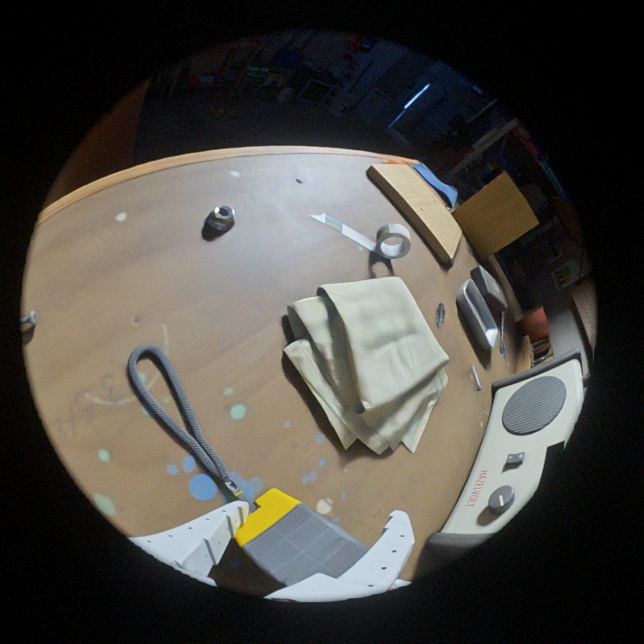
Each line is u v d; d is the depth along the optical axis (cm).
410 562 11.8
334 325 15.7
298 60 203.6
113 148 66.7
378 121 408.1
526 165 107.3
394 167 37.6
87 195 11.3
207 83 162.1
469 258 43.3
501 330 38.5
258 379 13.5
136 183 13.8
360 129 360.6
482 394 25.9
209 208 16.3
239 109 198.7
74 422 7.2
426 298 26.2
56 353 7.8
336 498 12.4
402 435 16.5
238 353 13.5
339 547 6.1
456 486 17.7
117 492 6.9
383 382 15.2
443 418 20.1
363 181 31.0
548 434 13.2
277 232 18.7
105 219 11.7
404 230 22.2
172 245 13.8
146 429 9.4
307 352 14.9
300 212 21.1
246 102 214.5
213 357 12.7
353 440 14.5
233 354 13.3
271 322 15.3
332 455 13.6
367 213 27.2
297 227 20.0
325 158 28.7
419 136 541.2
